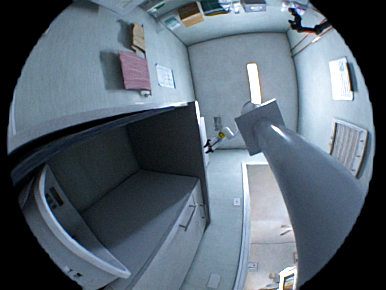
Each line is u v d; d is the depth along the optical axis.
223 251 0.580
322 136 0.953
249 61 1.661
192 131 0.598
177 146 0.671
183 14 0.855
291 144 0.157
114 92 0.679
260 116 0.433
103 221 0.374
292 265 1.526
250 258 2.777
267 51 1.436
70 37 0.245
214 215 0.948
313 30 0.296
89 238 0.239
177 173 0.753
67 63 0.310
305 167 0.100
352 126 0.368
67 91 0.363
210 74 2.043
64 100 0.356
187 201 0.508
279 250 2.555
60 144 0.072
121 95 0.742
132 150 0.858
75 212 0.323
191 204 0.553
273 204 2.464
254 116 0.444
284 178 0.133
